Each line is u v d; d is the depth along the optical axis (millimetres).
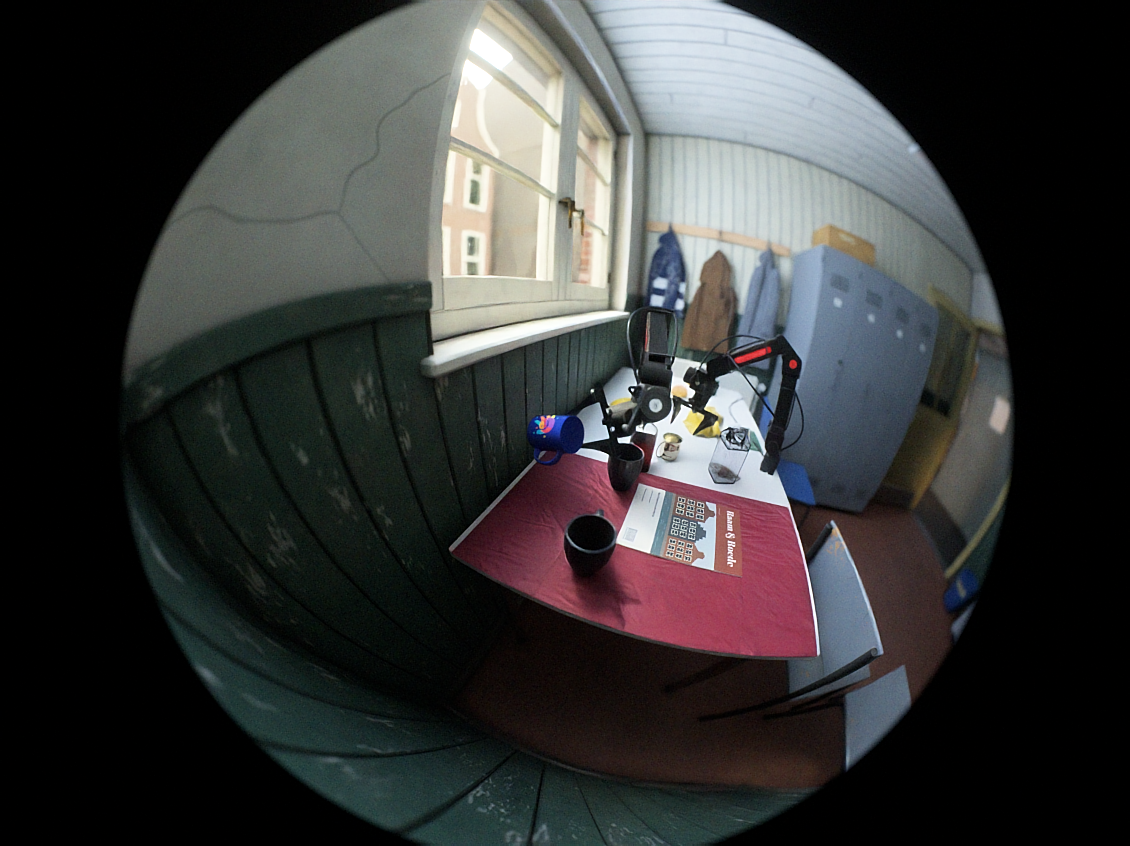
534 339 597
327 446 243
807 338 1113
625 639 844
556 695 625
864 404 997
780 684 484
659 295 1717
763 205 1131
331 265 187
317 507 232
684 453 810
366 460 304
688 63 348
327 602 229
